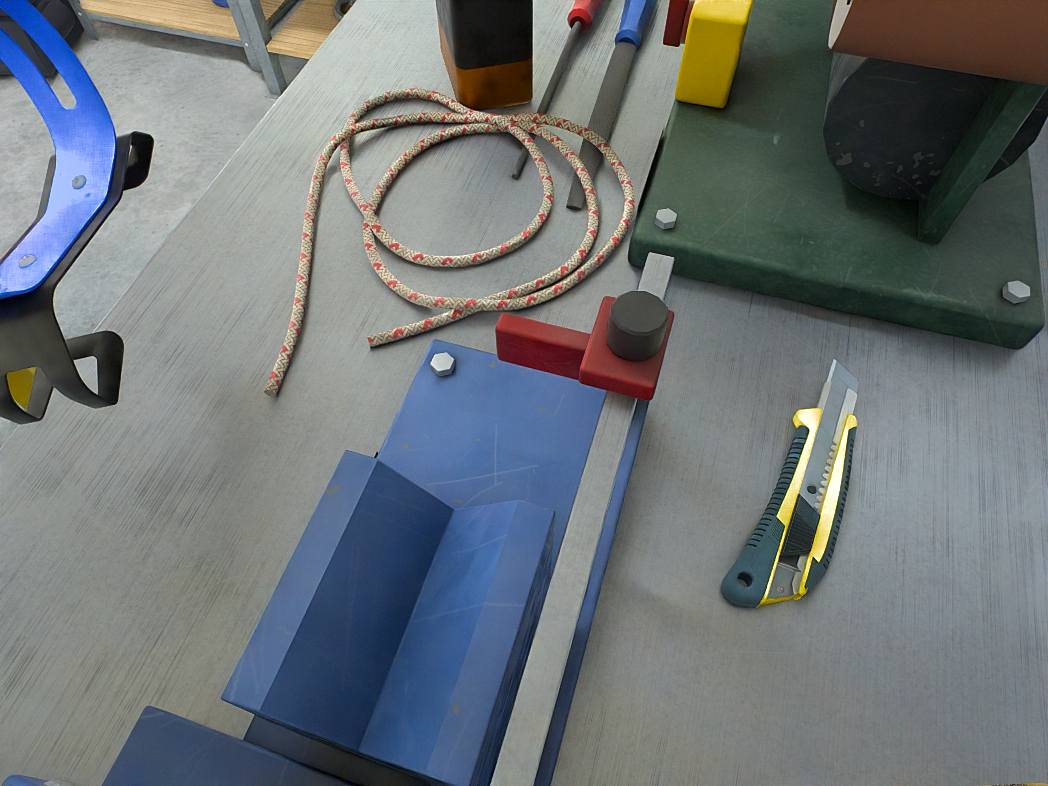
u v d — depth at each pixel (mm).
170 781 294
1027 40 299
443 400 416
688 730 338
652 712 342
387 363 455
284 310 480
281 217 528
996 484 403
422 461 394
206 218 528
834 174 499
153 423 434
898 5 303
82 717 345
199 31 2088
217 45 2213
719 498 401
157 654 360
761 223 475
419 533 291
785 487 391
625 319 259
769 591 366
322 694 251
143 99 2072
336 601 261
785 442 420
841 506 385
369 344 456
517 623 249
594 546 244
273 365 455
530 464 392
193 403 441
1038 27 294
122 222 1800
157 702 348
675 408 433
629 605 370
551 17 664
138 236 1773
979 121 408
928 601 368
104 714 346
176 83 2111
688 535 390
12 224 1803
